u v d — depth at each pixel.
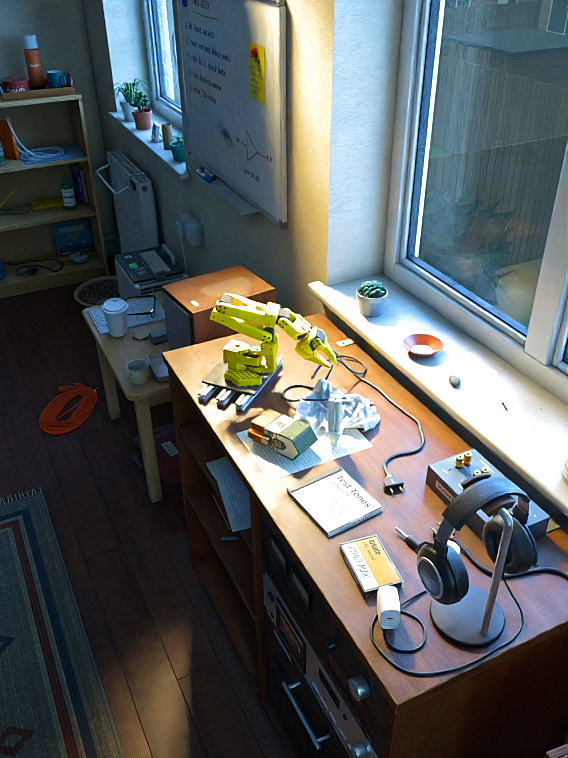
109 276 3.938
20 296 3.938
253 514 1.460
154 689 1.982
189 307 1.898
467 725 1.193
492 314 1.690
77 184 3.925
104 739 1.860
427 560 1.033
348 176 1.824
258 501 1.376
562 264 1.416
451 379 1.565
